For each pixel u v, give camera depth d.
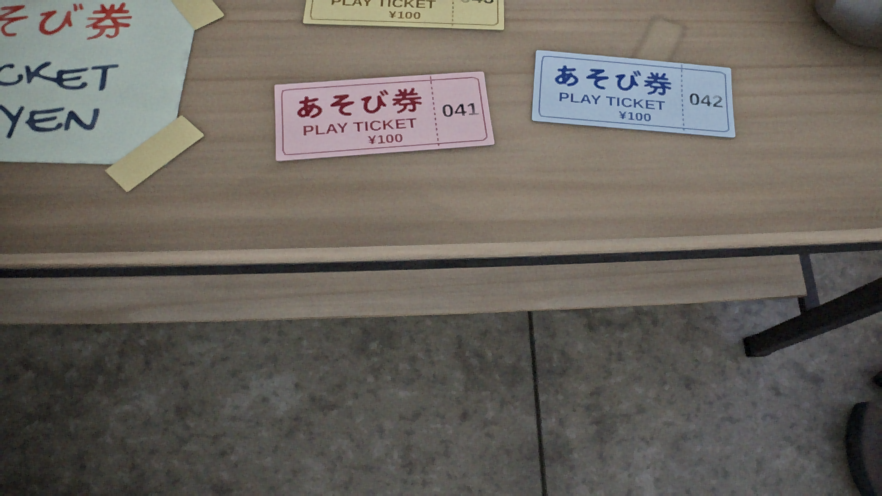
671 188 0.351
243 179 0.333
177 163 0.333
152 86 0.346
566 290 0.834
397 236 0.329
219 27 0.364
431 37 0.372
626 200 0.346
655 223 0.343
